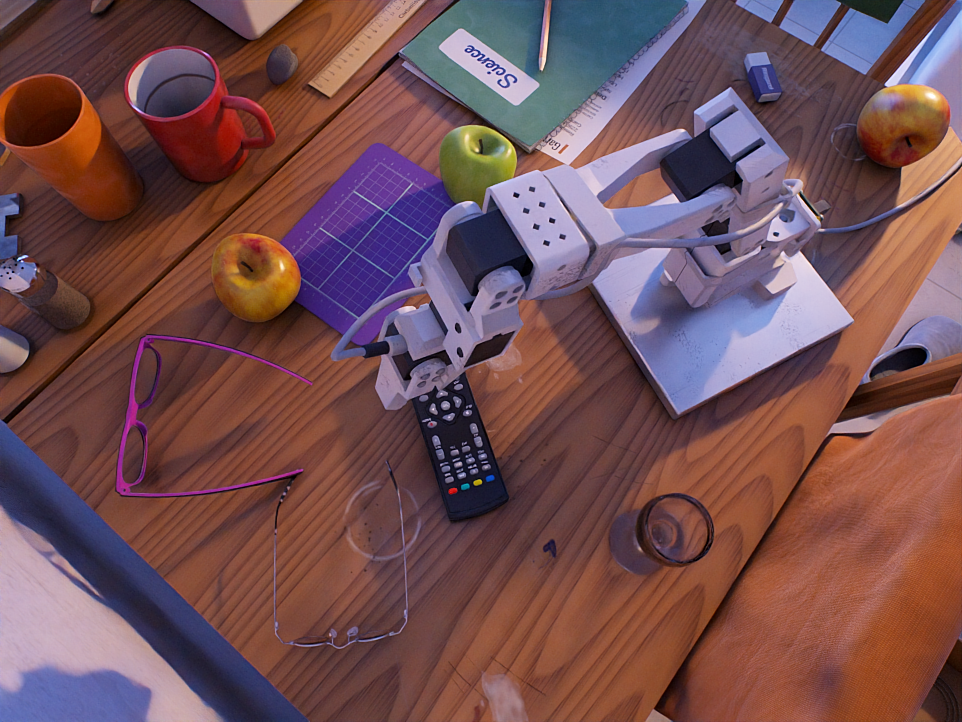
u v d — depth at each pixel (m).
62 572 0.518
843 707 0.350
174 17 0.731
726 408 0.575
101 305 0.611
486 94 0.682
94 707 0.390
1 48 0.717
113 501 0.549
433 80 0.694
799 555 0.514
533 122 0.670
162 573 0.530
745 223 0.408
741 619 0.510
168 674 0.501
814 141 0.671
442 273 0.350
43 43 0.719
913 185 0.653
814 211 0.536
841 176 0.657
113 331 0.602
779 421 0.571
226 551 0.535
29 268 0.531
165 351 0.595
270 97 0.693
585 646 0.510
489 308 0.326
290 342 0.598
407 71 0.704
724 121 0.354
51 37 0.722
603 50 0.702
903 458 0.475
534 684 0.501
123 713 0.407
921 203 0.646
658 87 0.696
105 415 0.575
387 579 0.528
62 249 0.631
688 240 0.336
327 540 0.538
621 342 0.597
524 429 0.569
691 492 0.550
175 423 0.572
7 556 0.473
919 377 0.533
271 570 0.530
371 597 0.523
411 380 0.390
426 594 0.524
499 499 0.528
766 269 0.577
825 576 0.457
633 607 0.520
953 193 0.650
